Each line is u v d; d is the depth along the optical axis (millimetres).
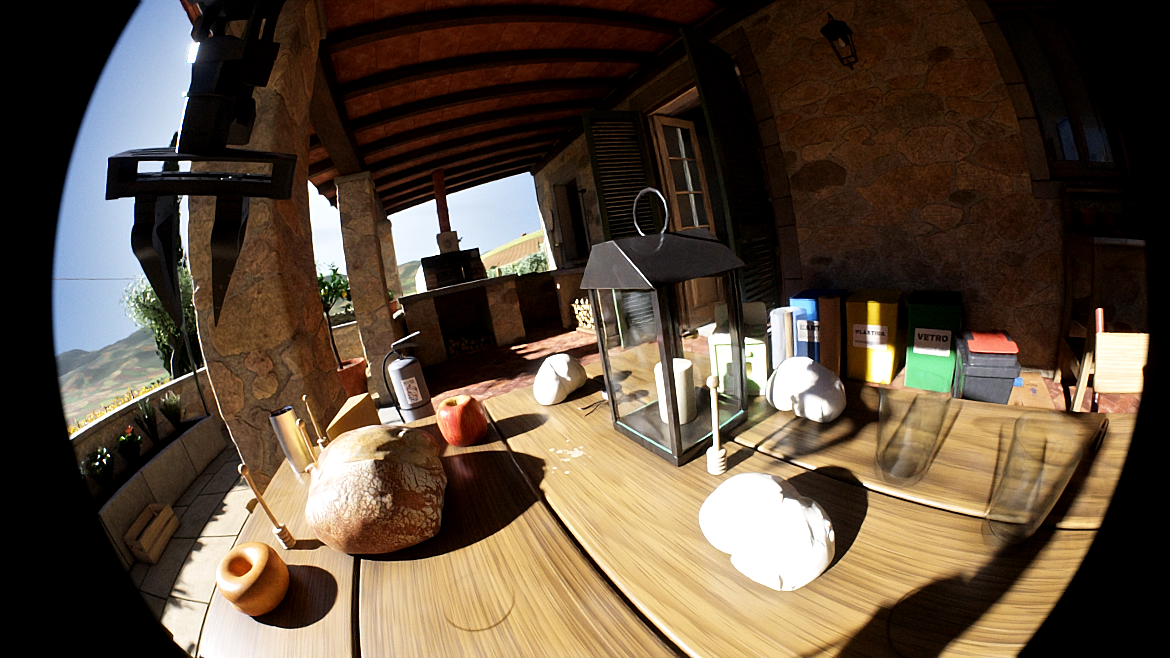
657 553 208
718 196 8224
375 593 157
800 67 1695
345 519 189
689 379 376
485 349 4313
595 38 2229
